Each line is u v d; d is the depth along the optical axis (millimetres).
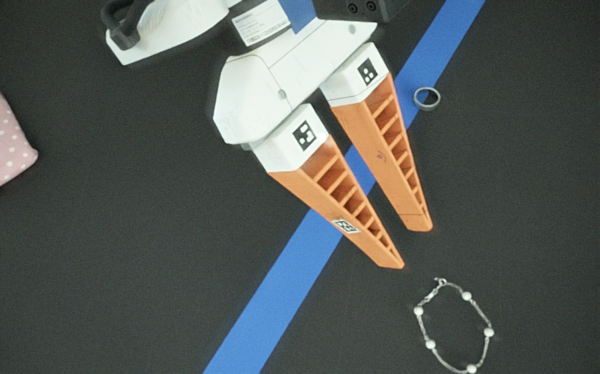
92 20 658
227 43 363
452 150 551
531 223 510
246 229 517
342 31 384
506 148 550
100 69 620
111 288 494
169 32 307
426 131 563
